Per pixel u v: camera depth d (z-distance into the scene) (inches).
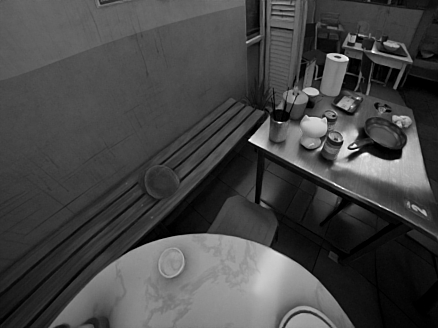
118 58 30.20
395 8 85.93
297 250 36.06
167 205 32.36
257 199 42.49
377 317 27.05
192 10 39.86
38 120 22.35
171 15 36.08
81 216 29.73
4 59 18.09
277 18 65.72
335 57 38.06
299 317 11.91
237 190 51.41
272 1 64.07
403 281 29.88
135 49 32.27
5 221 22.27
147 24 32.63
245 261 15.99
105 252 24.81
